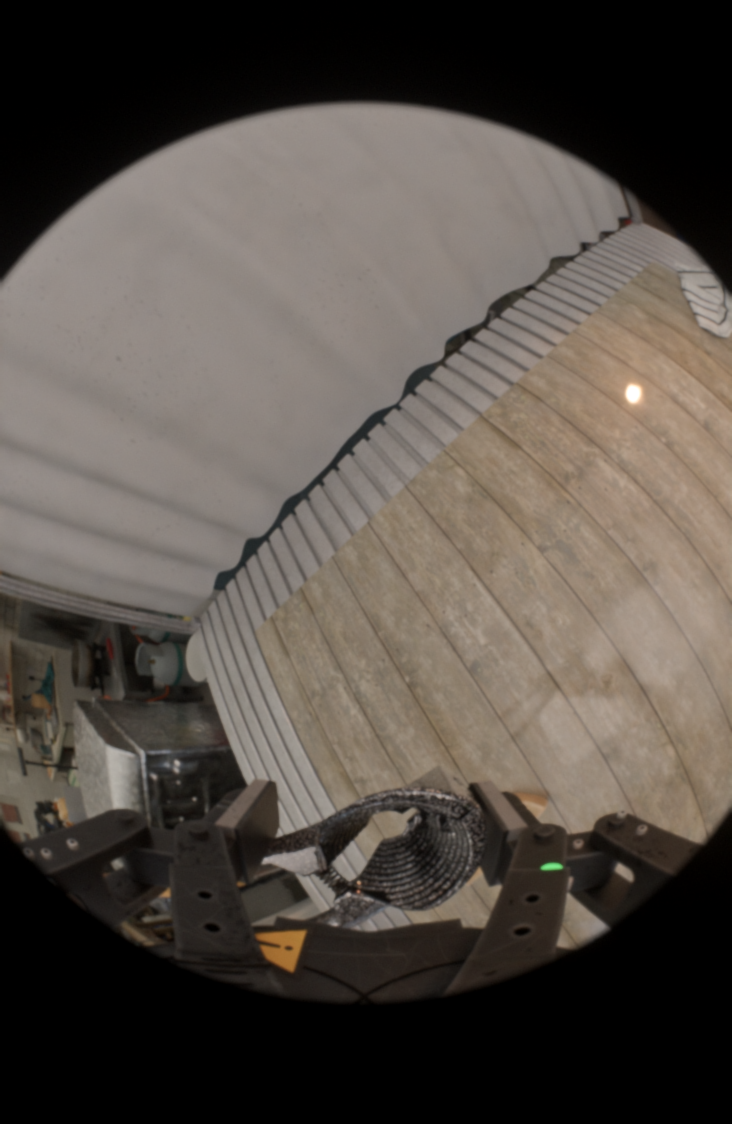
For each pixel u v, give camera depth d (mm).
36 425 271
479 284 429
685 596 247
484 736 336
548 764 287
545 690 315
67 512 379
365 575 474
